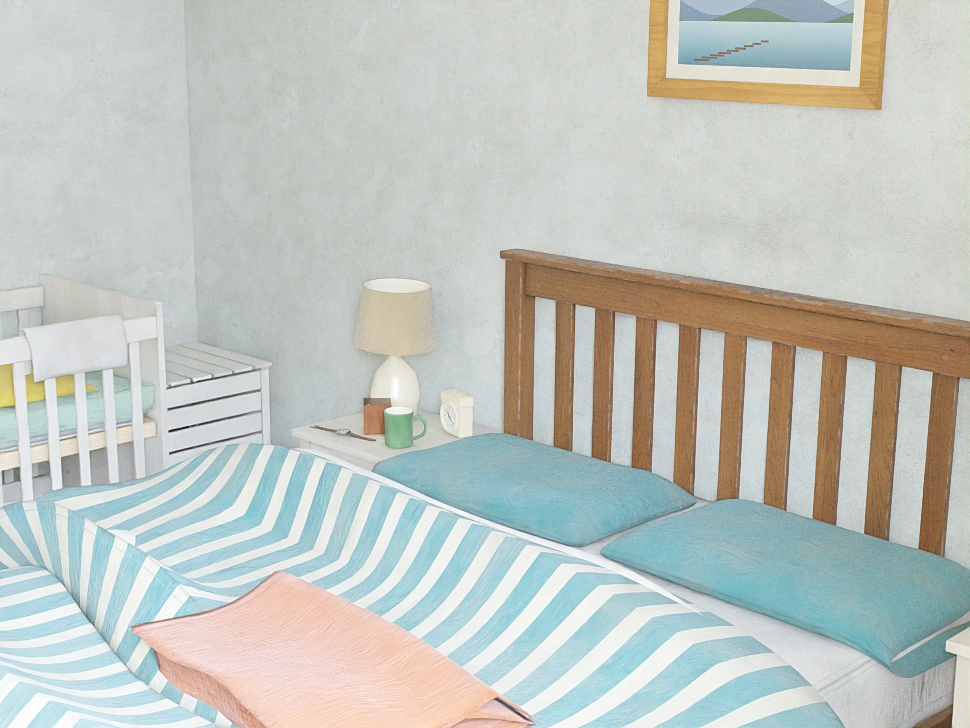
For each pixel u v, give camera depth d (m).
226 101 4.800
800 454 3.443
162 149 4.917
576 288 3.753
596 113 3.707
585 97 3.724
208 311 5.074
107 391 4.136
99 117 4.731
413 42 4.134
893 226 3.175
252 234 4.820
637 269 3.624
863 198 3.215
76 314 4.523
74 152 4.690
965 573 2.947
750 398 3.517
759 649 2.432
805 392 3.404
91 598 2.764
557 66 3.773
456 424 4.025
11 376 4.126
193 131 4.960
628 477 3.476
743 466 3.565
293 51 4.515
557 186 3.841
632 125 3.633
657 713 2.271
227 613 2.579
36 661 2.565
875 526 3.252
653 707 2.285
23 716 2.265
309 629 2.475
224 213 4.912
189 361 4.782
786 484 3.411
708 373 3.594
